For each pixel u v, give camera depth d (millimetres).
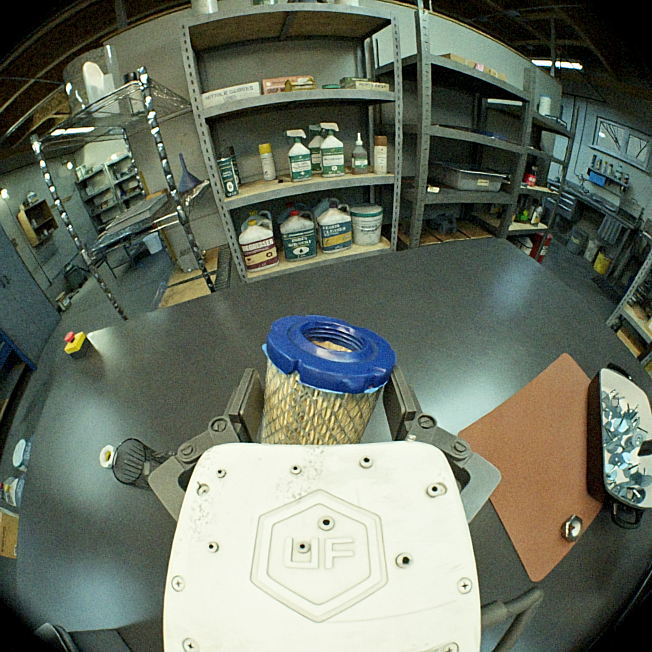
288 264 1265
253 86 622
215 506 60
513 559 174
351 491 65
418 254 758
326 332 171
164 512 274
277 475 71
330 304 609
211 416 412
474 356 453
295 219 1130
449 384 417
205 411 419
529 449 290
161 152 456
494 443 316
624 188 1207
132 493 289
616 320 1117
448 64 557
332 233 1223
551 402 338
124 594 143
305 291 656
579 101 1186
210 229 1337
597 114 1048
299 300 631
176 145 924
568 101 1358
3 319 1160
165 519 265
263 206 1345
